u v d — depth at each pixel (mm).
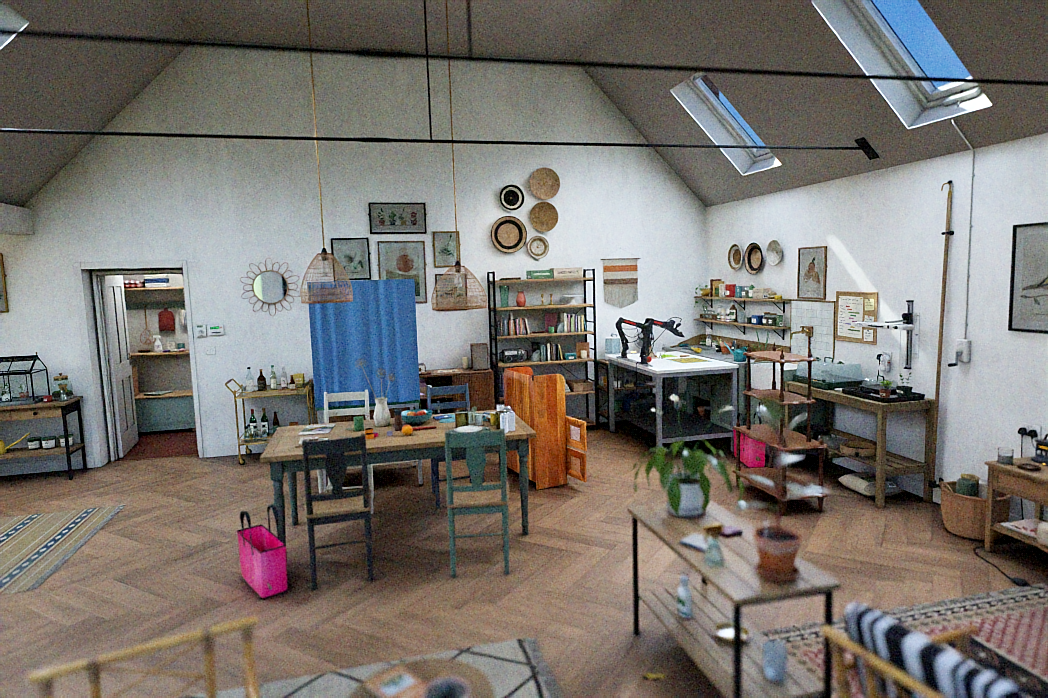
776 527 2528
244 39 6727
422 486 5879
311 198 7125
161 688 3059
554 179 7723
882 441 4977
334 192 7176
